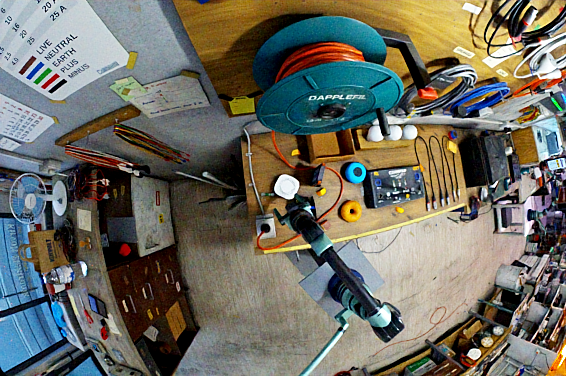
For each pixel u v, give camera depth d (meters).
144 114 0.463
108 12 0.128
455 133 0.886
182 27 0.229
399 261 1.657
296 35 0.248
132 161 0.840
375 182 0.770
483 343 0.904
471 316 1.631
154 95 0.390
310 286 0.832
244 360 1.423
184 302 1.373
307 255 1.594
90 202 0.629
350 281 0.376
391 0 0.195
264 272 1.565
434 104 0.523
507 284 1.434
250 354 1.440
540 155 0.762
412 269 1.656
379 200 0.764
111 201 0.959
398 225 0.825
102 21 0.135
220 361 1.397
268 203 0.796
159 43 0.244
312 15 0.243
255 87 0.449
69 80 0.196
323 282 0.838
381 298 1.601
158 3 0.163
